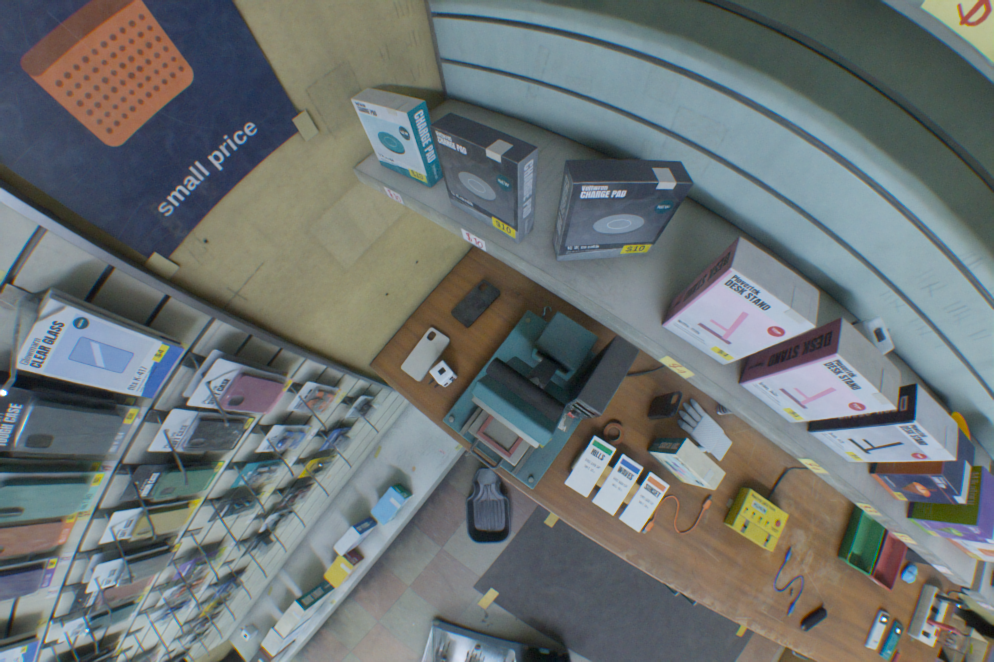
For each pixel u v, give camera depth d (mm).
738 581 563
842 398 181
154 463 331
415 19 345
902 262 204
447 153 296
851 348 161
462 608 1167
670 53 240
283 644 738
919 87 99
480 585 1211
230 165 279
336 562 947
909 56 91
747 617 516
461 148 274
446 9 332
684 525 645
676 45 229
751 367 274
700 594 565
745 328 227
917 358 243
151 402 301
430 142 346
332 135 380
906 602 394
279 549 904
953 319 176
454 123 272
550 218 372
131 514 281
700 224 362
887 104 130
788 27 147
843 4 102
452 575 1236
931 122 111
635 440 741
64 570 179
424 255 793
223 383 368
